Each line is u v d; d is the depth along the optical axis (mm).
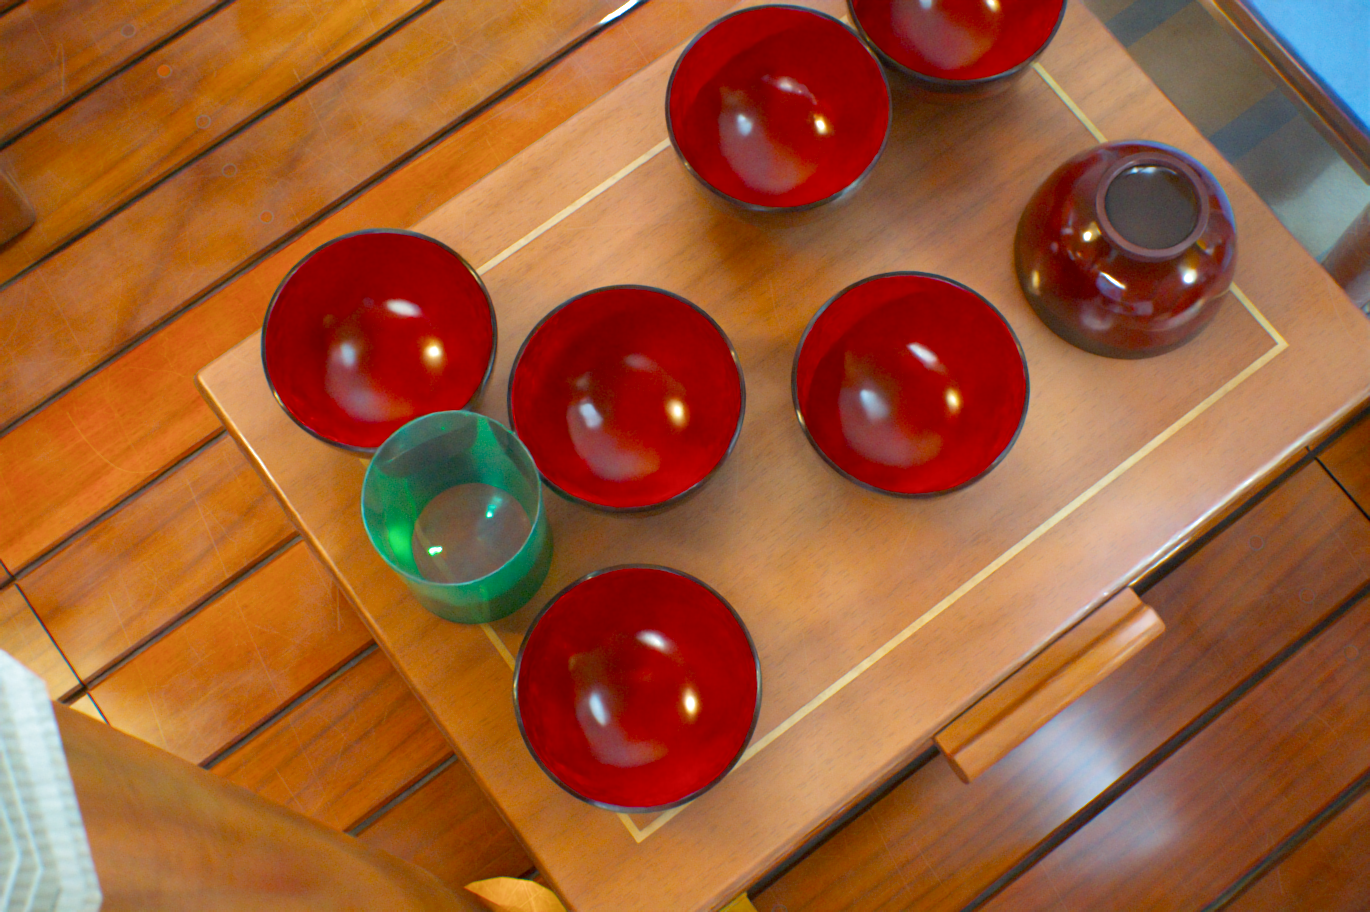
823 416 990
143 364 1525
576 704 953
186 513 1490
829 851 1415
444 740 1439
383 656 1457
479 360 992
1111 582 987
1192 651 1456
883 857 1413
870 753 962
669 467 990
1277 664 1459
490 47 1603
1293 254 1038
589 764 939
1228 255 986
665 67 1072
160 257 1550
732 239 1042
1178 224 970
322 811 1424
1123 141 1002
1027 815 1421
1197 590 1469
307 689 1452
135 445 1506
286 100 1597
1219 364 1020
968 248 1040
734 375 954
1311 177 1562
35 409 1521
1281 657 1460
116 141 1580
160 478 1504
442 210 1048
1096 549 992
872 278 957
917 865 1411
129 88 1594
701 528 996
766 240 1042
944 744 969
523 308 1031
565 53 1608
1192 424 1011
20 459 1503
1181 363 1021
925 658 976
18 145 1579
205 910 376
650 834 951
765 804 955
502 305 1032
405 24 1617
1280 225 1044
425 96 1591
